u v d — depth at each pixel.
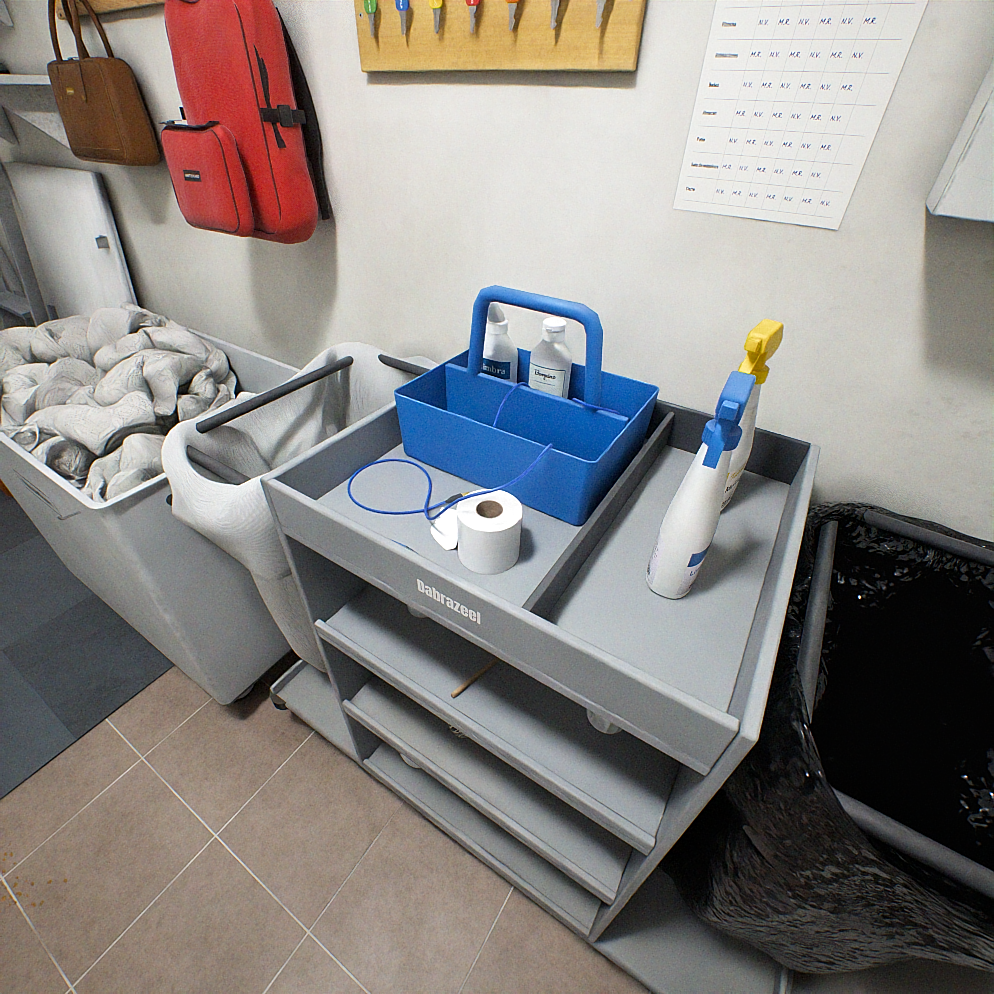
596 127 0.684
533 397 0.718
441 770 0.842
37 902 1.035
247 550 0.722
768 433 0.720
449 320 1.004
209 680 1.178
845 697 0.883
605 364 0.868
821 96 0.546
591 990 0.960
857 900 0.420
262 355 1.446
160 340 1.263
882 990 0.670
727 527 0.659
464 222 0.871
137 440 1.021
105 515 0.840
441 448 0.711
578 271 0.807
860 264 0.607
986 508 0.667
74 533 1.101
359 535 0.536
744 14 0.544
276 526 0.650
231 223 0.883
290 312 1.269
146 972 0.958
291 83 0.856
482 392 0.766
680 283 0.732
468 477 0.714
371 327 1.137
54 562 1.797
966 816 0.500
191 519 0.822
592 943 0.884
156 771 1.255
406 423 0.723
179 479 0.724
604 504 0.596
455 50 0.714
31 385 1.128
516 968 0.983
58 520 1.134
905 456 0.689
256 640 1.257
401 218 0.937
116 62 1.063
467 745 0.894
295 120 0.870
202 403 1.236
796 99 0.558
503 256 0.865
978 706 0.593
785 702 0.440
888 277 0.599
